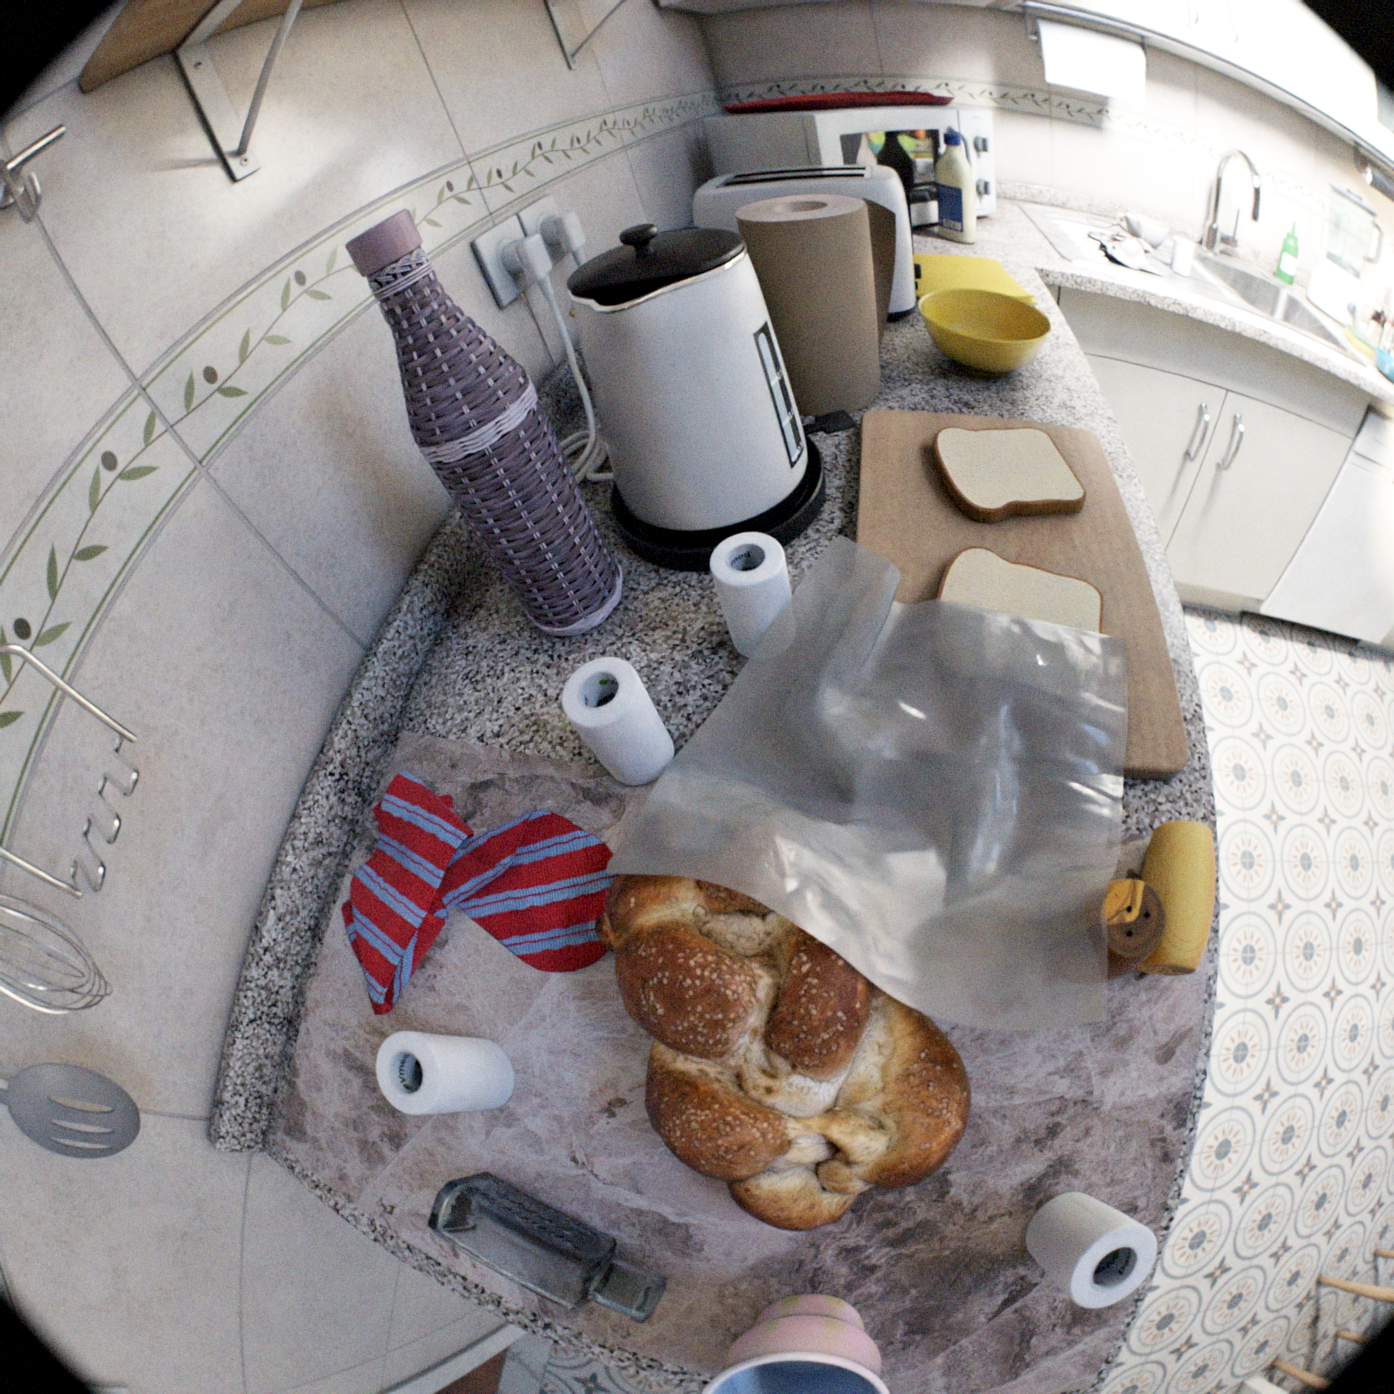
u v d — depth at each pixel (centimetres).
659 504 41.1
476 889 34.4
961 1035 25.4
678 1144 20.6
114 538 20.0
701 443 36.3
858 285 40.6
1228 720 110.1
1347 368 46.2
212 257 19.5
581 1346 18.9
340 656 39.5
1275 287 64.5
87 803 19.6
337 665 39.3
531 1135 26.7
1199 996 22.1
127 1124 14.2
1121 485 40.8
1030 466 39.8
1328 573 87.6
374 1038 31.1
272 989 31.2
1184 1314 41.5
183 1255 16.0
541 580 38.9
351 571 39.3
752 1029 22.9
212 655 28.4
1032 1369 12.9
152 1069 20.8
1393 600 78.5
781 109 62.8
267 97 15.3
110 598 20.4
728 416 35.2
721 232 29.9
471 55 29.3
